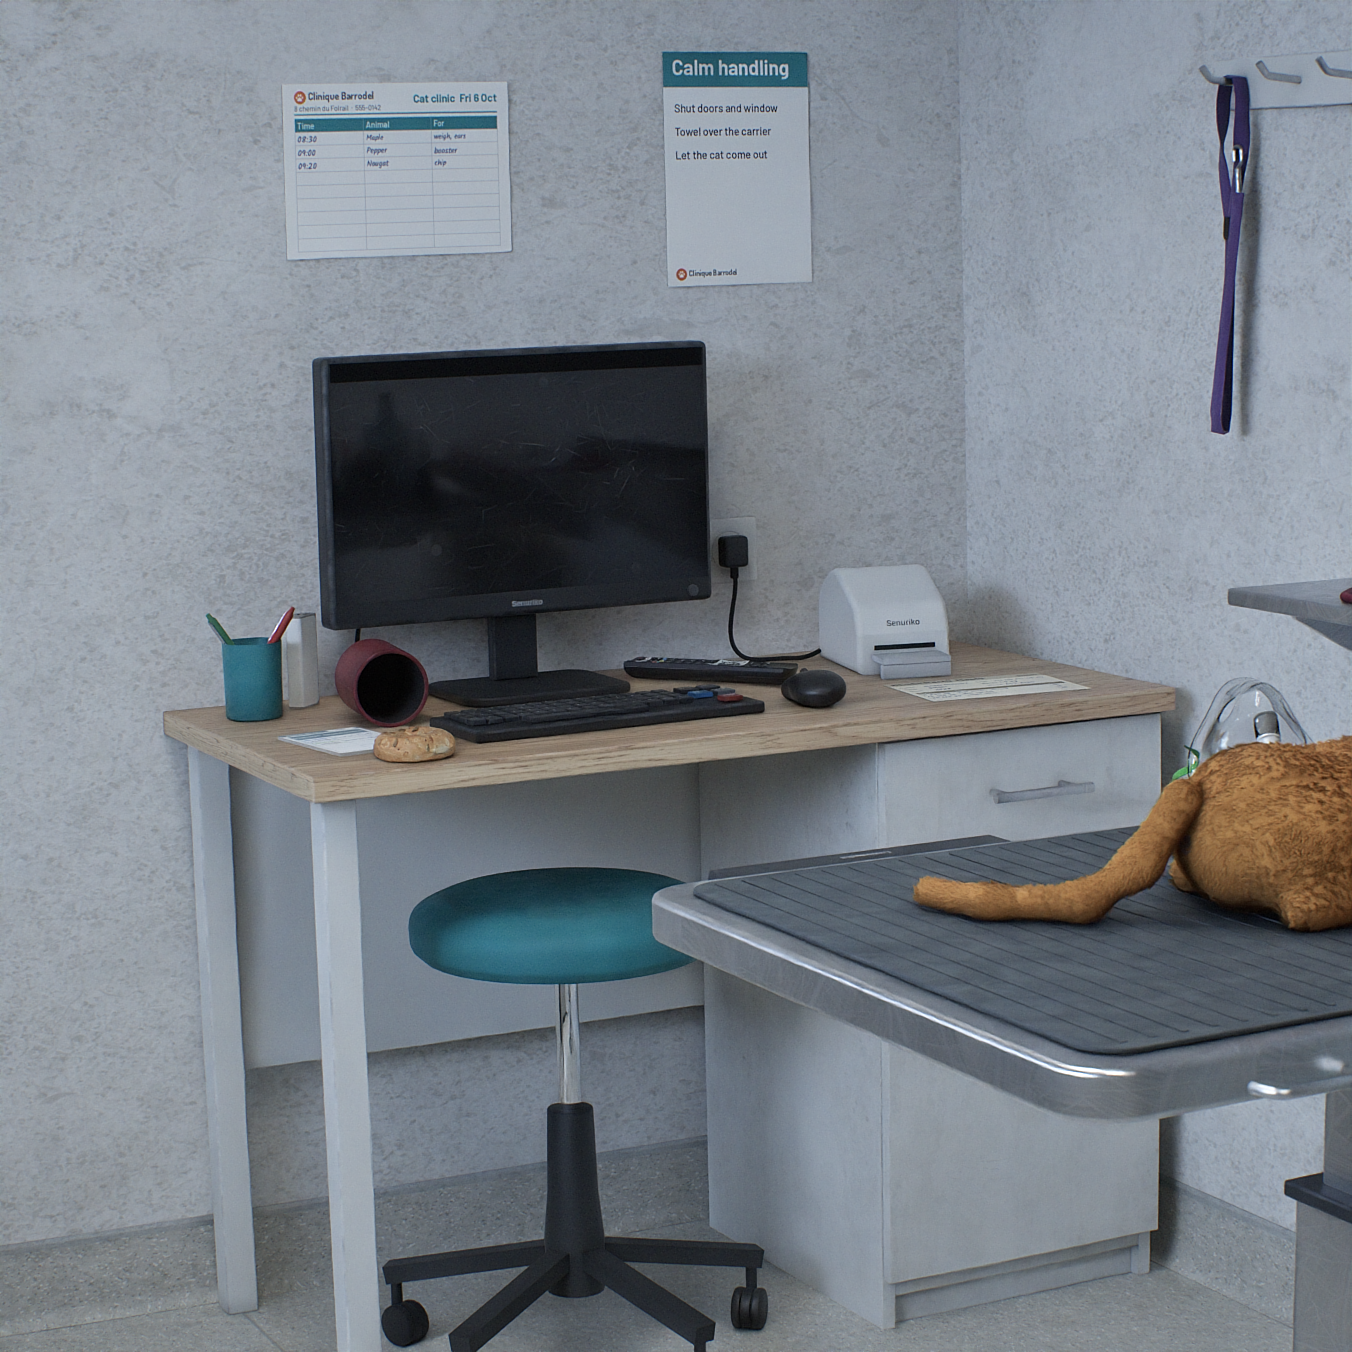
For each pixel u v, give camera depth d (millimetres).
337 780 3287
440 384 3727
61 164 3623
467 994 3934
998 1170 3744
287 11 3723
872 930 2102
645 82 3946
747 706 3622
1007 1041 1829
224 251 3726
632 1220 4130
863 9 4073
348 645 3860
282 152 3743
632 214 3961
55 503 3671
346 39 3761
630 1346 3687
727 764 3967
